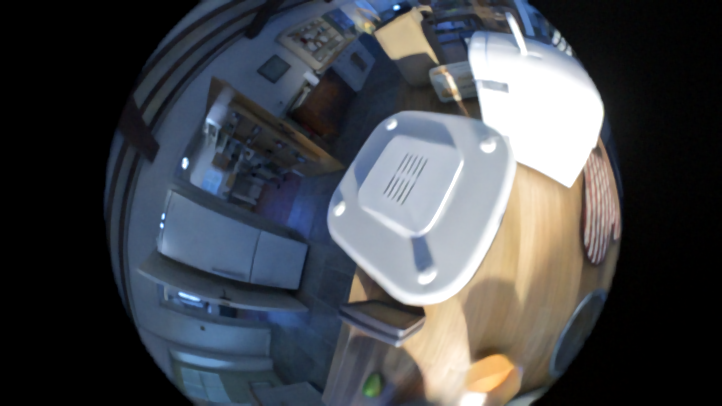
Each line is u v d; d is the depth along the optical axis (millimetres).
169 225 755
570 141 105
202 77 1049
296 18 1906
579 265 110
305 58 2303
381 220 234
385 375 295
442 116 230
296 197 2788
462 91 418
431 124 238
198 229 1023
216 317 1466
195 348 835
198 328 1056
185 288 714
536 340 123
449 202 184
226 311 3068
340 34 2760
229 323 1547
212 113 1271
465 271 148
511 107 185
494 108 221
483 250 146
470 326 252
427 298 161
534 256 217
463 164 187
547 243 201
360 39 2968
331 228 288
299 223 2447
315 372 1309
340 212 285
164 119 754
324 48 2657
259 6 712
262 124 1425
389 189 238
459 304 291
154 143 633
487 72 161
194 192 1340
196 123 1216
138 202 567
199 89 1091
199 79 1020
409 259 190
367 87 2871
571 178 150
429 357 267
